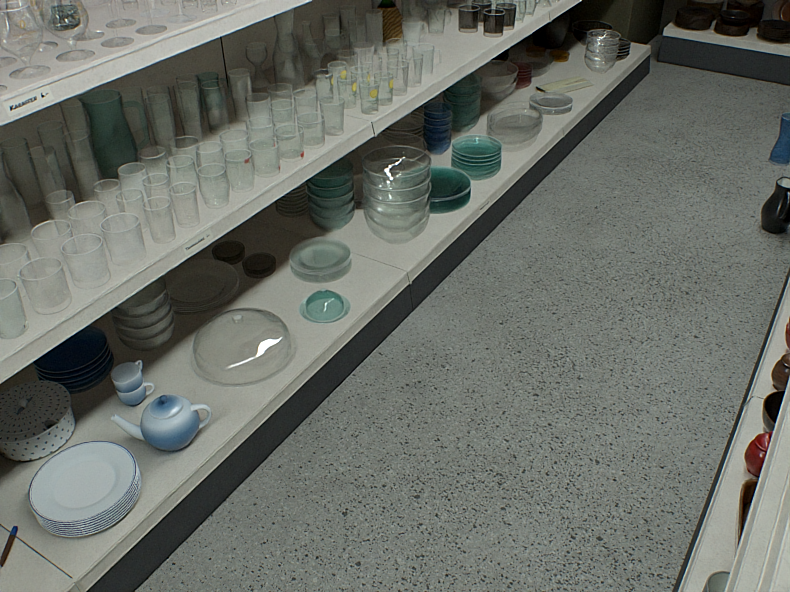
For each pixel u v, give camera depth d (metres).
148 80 2.165
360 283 2.391
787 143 3.544
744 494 1.590
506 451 2.023
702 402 2.158
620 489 1.912
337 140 2.097
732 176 3.278
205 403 1.964
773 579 0.770
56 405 1.831
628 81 4.013
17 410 1.811
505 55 4.123
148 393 1.961
